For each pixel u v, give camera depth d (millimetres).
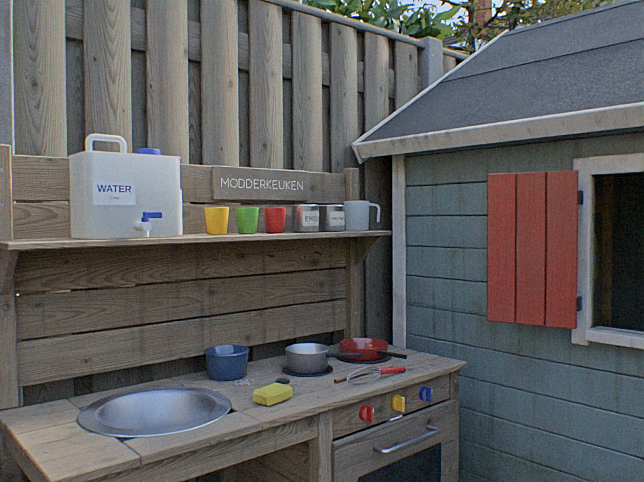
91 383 1576
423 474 1614
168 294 1601
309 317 1944
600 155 1588
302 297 1922
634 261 3286
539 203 1631
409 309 2143
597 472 1620
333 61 2126
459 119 1889
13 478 1321
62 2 1489
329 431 1397
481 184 1887
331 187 1996
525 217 1655
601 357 1605
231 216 1731
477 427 1928
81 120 1563
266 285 1823
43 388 1485
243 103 1909
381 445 1500
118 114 1599
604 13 2339
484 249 1892
